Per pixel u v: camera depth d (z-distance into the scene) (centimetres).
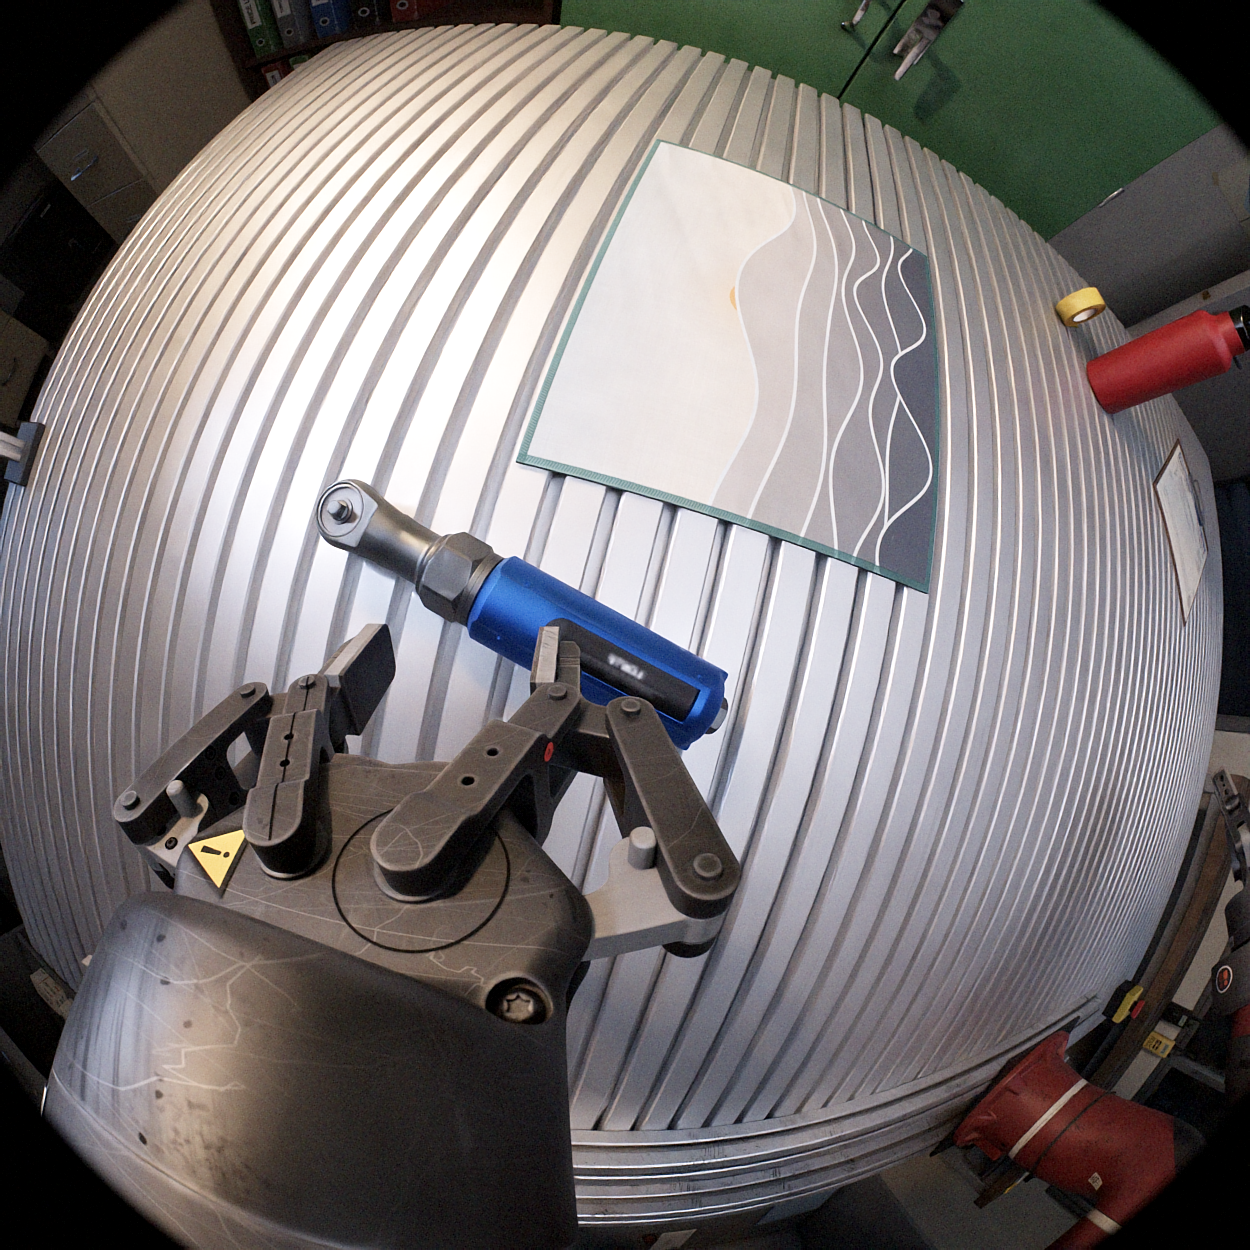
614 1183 18.1
